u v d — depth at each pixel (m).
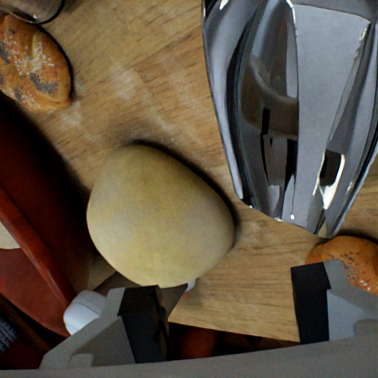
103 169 0.383
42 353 2.196
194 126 0.343
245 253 0.412
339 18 0.213
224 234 0.369
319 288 0.137
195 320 0.578
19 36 0.361
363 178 0.205
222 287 0.478
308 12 0.221
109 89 0.374
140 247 0.355
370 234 0.306
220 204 0.365
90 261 0.586
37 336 2.017
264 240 0.382
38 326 2.324
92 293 0.446
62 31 0.361
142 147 0.375
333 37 0.218
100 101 0.393
